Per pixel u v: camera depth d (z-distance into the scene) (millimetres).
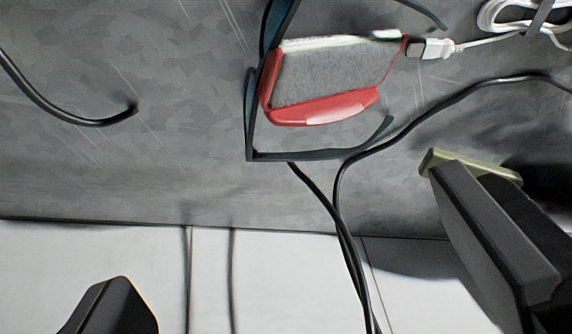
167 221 383
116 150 312
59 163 310
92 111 284
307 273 404
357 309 393
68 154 305
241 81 291
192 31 258
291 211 411
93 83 269
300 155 300
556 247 60
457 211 70
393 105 338
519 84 350
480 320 438
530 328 55
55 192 329
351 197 415
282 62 223
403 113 346
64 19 237
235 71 285
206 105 300
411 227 480
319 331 362
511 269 55
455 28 297
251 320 348
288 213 412
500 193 75
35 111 275
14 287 302
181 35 258
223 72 283
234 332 335
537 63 337
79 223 359
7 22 232
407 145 376
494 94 352
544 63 339
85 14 238
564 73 352
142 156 321
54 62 254
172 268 358
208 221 395
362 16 275
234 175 358
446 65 319
